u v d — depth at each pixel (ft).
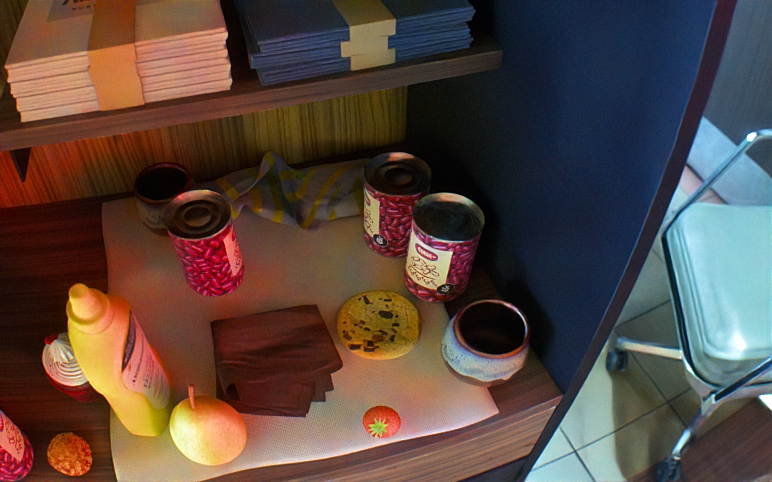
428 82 2.505
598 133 1.441
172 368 1.729
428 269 1.990
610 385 4.536
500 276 2.099
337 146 2.777
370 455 1.527
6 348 1.628
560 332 1.719
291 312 1.945
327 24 1.657
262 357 1.767
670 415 4.170
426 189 2.155
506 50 1.836
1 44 1.950
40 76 1.379
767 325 3.145
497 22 1.864
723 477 3.486
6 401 1.430
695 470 3.616
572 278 1.627
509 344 1.881
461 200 2.115
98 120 1.464
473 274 2.209
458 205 2.088
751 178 6.063
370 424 1.547
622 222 1.380
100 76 1.440
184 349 1.807
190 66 1.538
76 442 1.354
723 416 4.055
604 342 1.594
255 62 1.614
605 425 4.169
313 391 1.709
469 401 1.711
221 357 1.711
